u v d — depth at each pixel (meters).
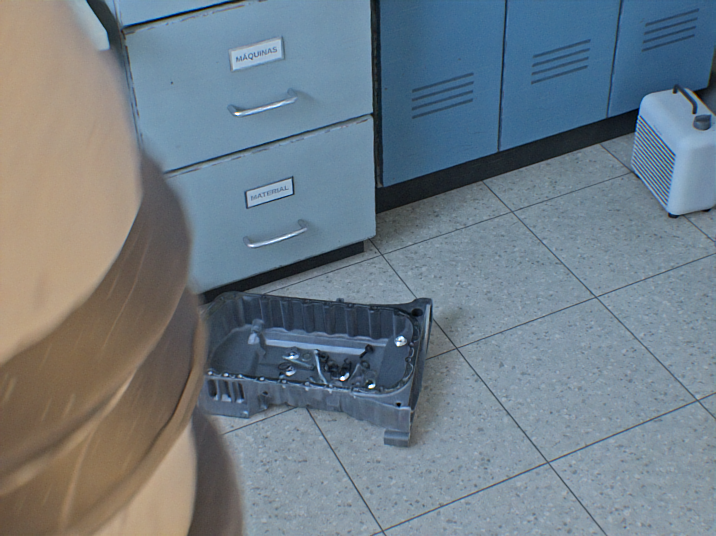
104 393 0.082
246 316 2.366
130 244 0.087
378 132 2.547
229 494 0.114
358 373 2.282
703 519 2.019
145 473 0.091
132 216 0.088
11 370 0.078
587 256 2.570
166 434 0.093
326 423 2.215
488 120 2.639
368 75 2.266
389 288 2.508
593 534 2.002
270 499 2.080
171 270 0.090
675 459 2.123
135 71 2.039
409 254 2.593
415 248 2.609
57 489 0.086
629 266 2.540
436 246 2.612
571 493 2.071
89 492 0.087
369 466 2.131
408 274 2.541
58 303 0.080
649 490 2.071
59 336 0.081
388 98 2.476
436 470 2.120
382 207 2.703
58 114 0.075
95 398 0.082
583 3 2.565
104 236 0.083
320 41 2.172
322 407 2.198
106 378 0.083
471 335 2.388
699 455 2.129
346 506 2.063
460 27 2.453
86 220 0.080
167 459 0.102
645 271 2.526
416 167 2.624
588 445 2.155
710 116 2.535
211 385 2.223
